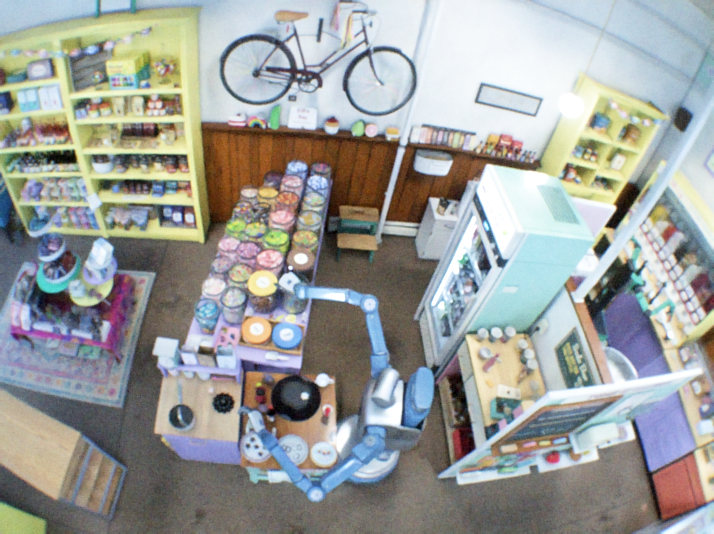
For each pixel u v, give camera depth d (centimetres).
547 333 301.7
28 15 241.2
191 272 418.2
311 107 375.6
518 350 308.0
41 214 268.6
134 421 301.0
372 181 447.1
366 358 388.5
